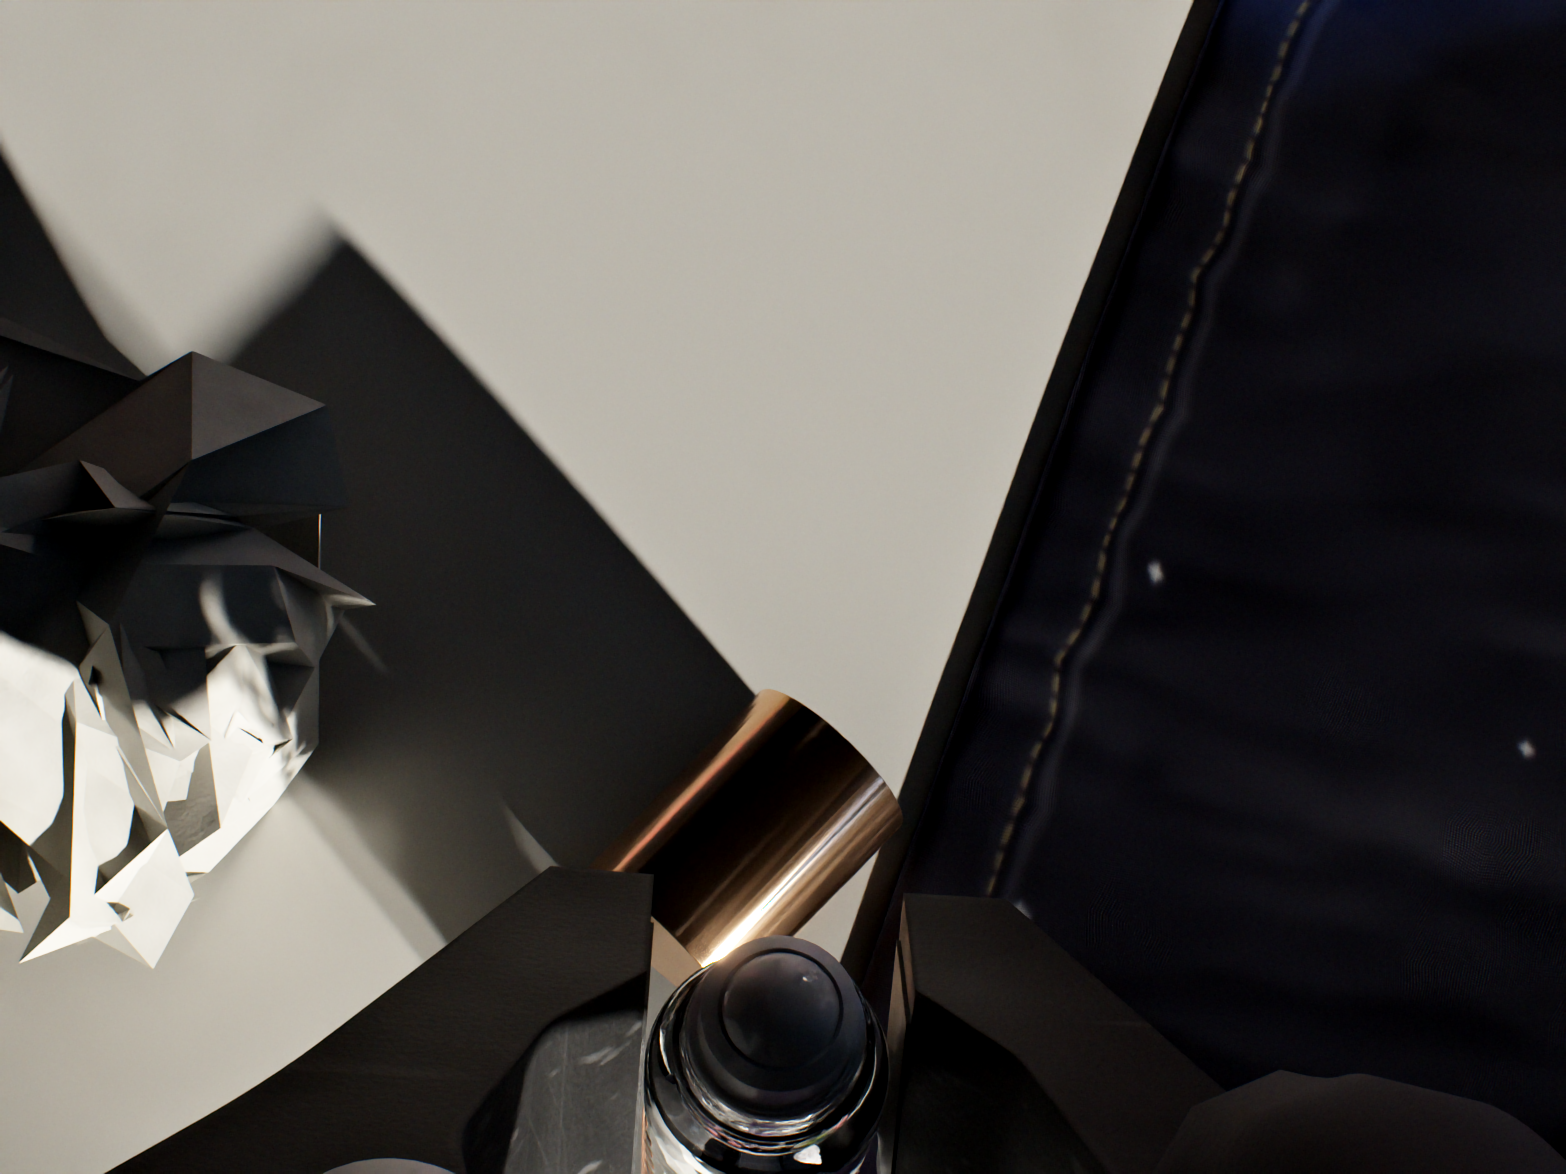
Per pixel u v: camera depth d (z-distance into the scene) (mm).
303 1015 313
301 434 301
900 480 338
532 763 324
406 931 317
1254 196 353
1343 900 327
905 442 340
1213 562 338
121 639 291
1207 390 344
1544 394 348
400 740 323
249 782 299
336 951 315
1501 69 362
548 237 343
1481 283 352
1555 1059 324
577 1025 237
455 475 333
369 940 316
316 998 314
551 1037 234
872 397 341
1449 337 350
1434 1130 60
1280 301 349
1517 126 359
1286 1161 63
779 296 344
